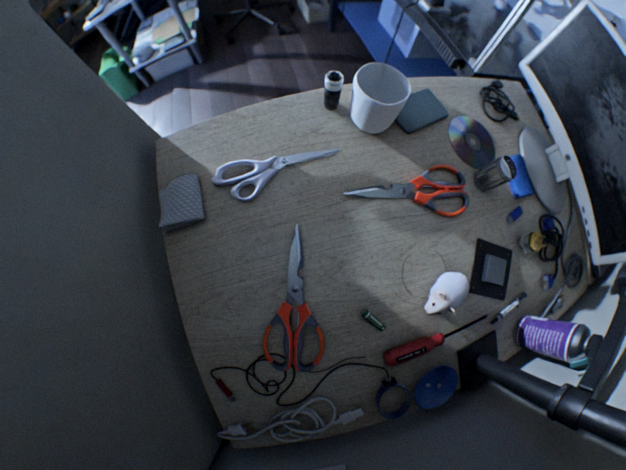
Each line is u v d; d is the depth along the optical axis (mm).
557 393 132
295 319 351
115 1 578
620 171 163
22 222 123
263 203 375
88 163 238
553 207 356
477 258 355
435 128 390
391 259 360
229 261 363
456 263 358
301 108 397
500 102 377
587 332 173
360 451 282
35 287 127
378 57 991
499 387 287
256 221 371
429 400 315
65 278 172
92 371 165
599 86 146
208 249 366
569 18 122
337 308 352
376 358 340
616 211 191
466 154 382
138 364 245
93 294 210
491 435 195
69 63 172
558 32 172
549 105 294
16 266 108
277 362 338
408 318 348
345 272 359
